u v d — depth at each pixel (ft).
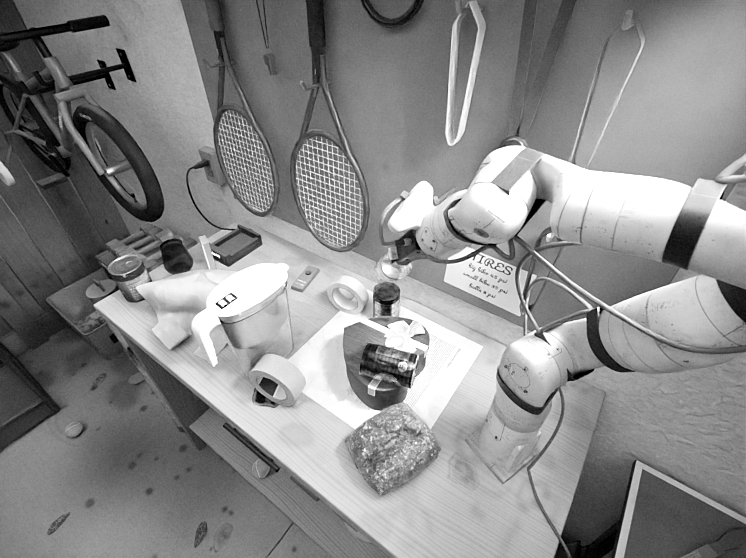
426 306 3.741
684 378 2.597
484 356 3.290
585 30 1.858
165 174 5.499
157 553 4.789
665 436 2.938
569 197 1.195
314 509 4.531
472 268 3.056
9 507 5.193
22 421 5.781
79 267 7.351
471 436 2.744
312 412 2.933
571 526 4.323
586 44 1.884
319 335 3.479
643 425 3.002
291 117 3.324
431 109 2.536
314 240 4.238
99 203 7.204
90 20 3.909
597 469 3.575
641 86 1.849
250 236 4.475
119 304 3.802
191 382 3.140
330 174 3.423
